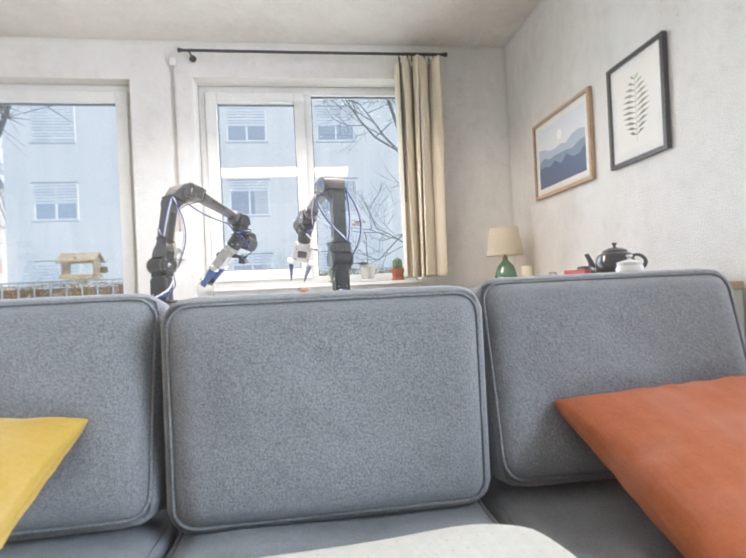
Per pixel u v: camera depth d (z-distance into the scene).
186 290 2.942
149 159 2.929
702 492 0.625
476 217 3.184
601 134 2.204
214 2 2.590
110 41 2.914
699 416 0.750
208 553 0.737
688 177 1.711
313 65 3.066
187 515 0.778
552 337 0.904
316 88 3.201
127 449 0.790
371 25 2.883
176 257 2.908
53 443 0.715
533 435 0.870
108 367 0.813
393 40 3.070
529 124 2.914
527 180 2.973
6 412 0.777
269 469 0.780
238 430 0.779
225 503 0.777
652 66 1.846
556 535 0.752
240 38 2.963
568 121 2.451
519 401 0.885
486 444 0.857
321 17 2.775
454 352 0.833
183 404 0.778
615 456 0.734
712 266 1.626
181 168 2.952
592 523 0.781
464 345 0.839
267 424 0.783
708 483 0.633
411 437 0.822
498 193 3.206
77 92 2.951
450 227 3.160
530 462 0.861
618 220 2.109
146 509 0.795
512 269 2.852
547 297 0.927
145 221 2.919
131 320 0.841
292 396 0.787
